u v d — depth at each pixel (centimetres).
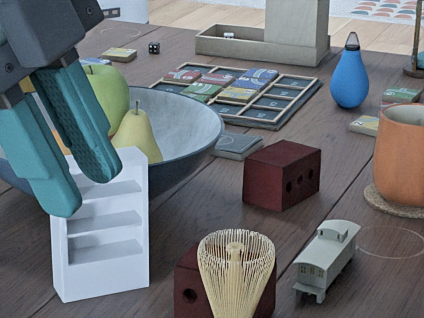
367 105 139.4
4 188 110.5
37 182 54.3
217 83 142.8
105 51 163.8
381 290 90.0
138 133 101.4
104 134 55.3
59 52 49.2
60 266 86.3
